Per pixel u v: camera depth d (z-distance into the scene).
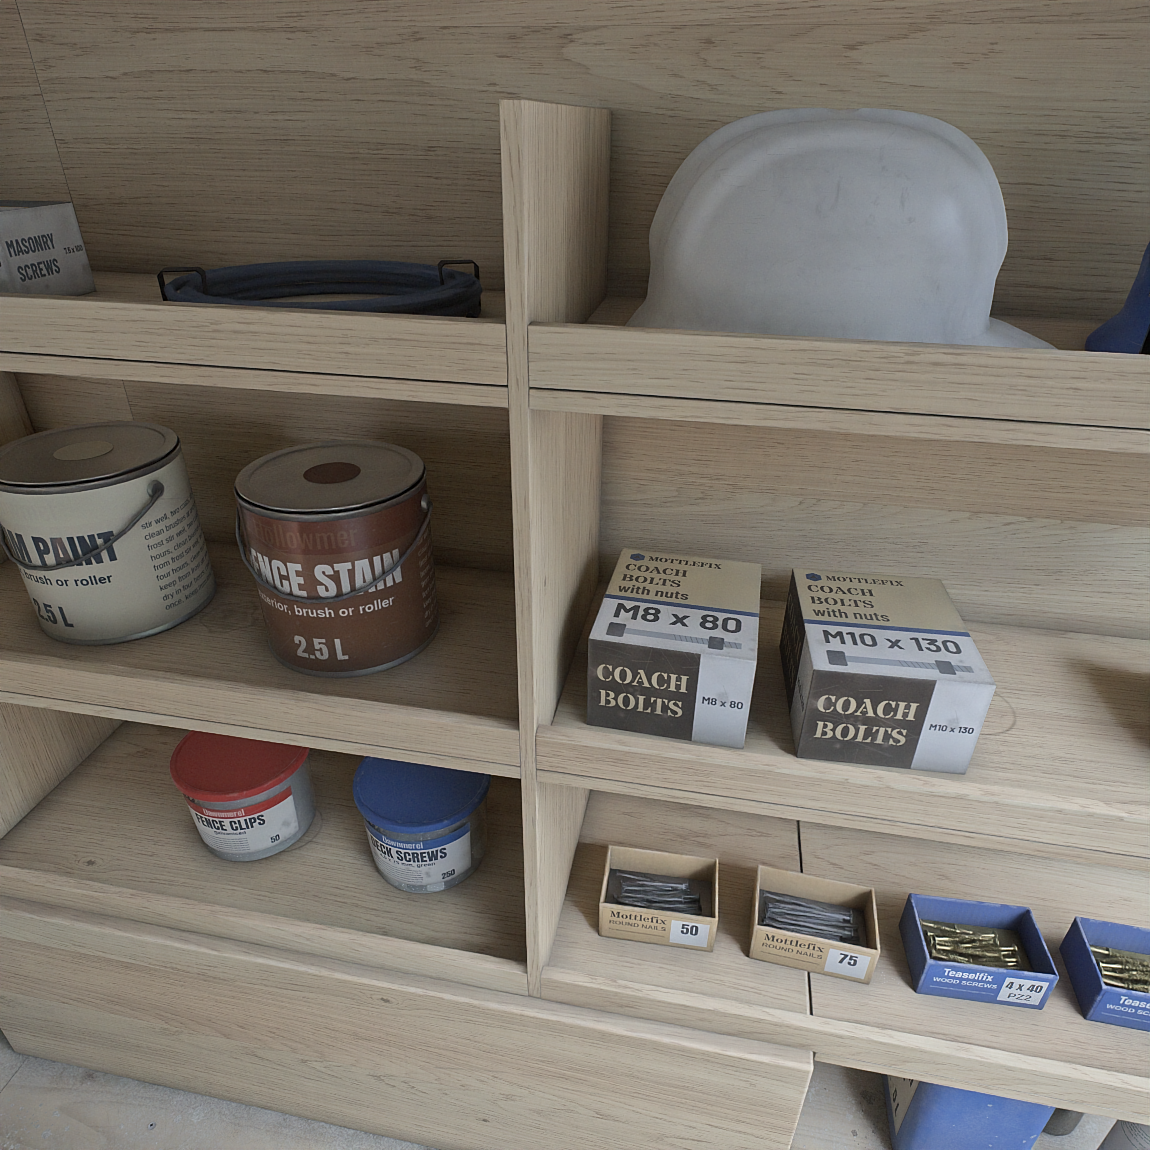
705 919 0.752
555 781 0.589
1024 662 0.713
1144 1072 0.682
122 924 0.794
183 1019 0.849
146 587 0.711
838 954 0.736
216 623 0.752
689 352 0.415
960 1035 0.708
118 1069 0.940
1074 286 0.617
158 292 0.673
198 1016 0.839
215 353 0.467
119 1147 0.885
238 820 0.827
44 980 0.864
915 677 0.551
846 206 0.426
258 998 0.797
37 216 0.606
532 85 0.619
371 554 0.633
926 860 0.876
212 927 0.776
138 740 1.030
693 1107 0.745
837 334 0.446
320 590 0.635
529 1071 0.769
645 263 0.668
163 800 0.940
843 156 0.428
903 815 0.542
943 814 0.535
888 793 0.535
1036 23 0.544
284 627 0.665
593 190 0.573
